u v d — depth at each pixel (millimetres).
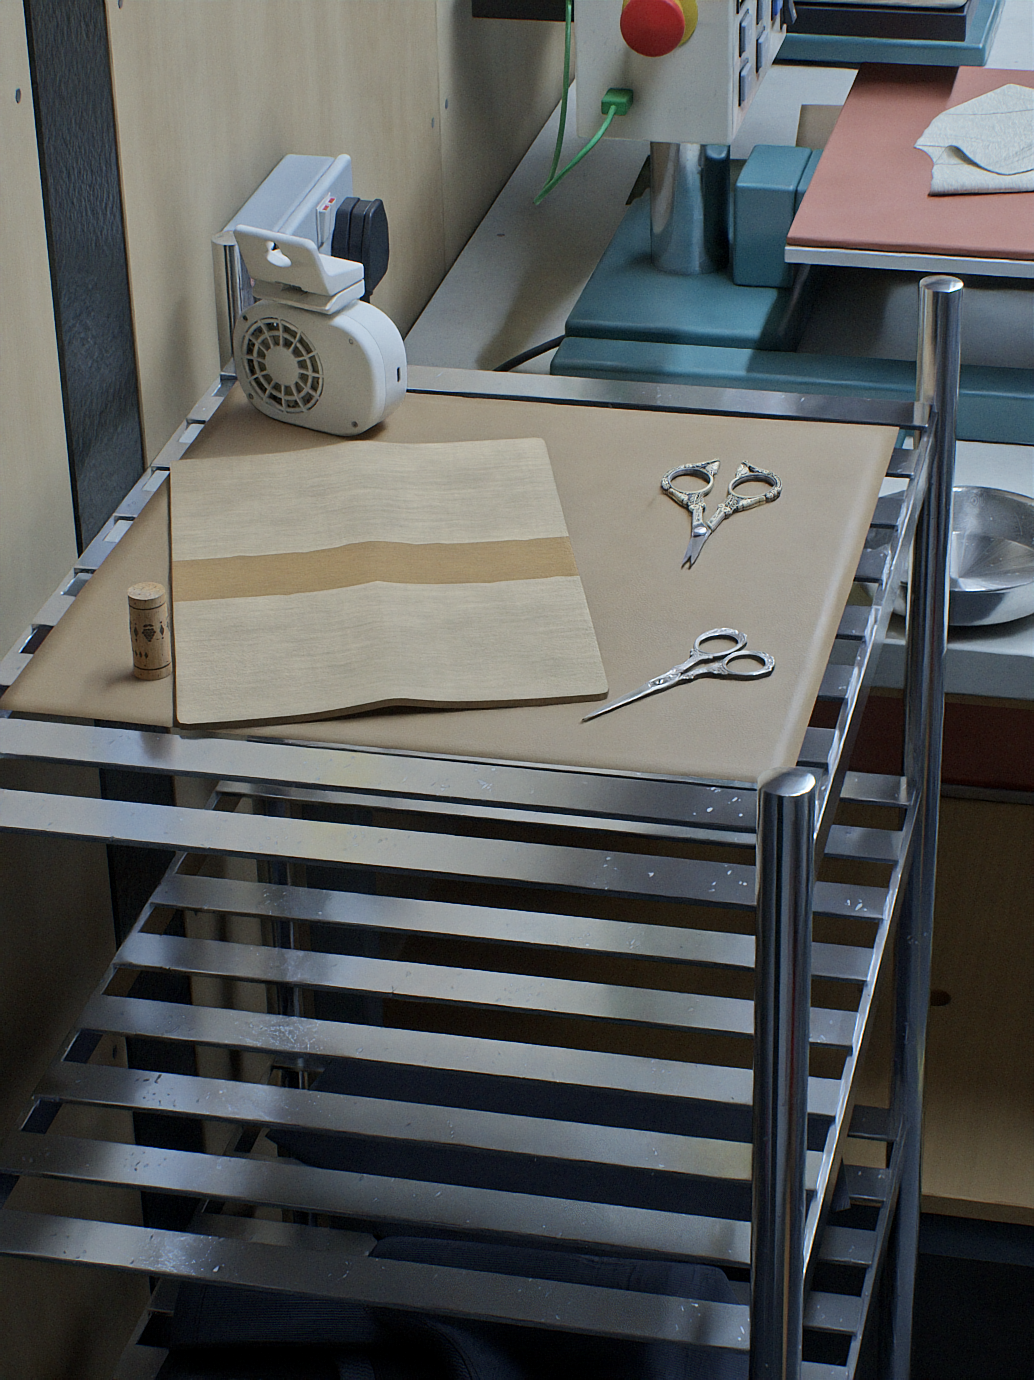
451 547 1736
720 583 1702
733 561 1723
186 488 1805
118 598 1701
